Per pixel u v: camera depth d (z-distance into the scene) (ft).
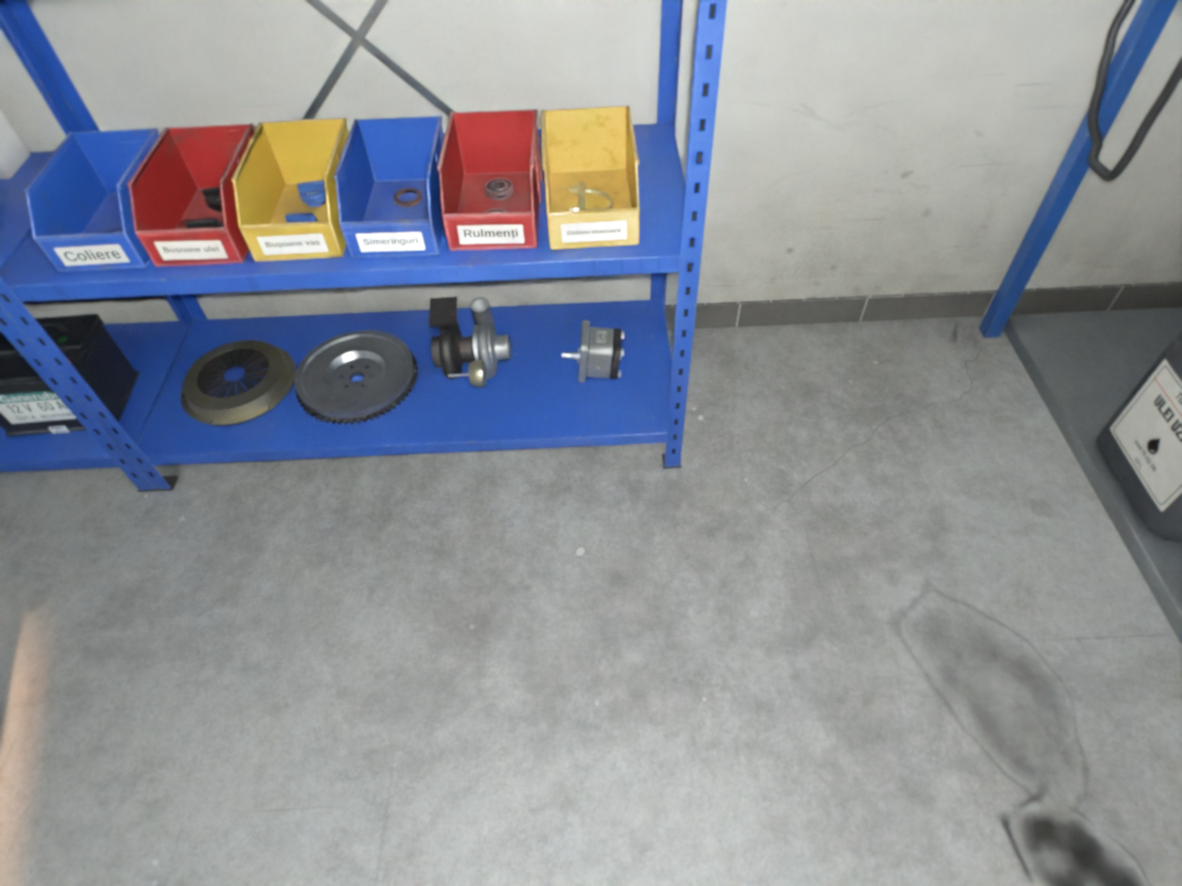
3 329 4.287
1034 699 4.359
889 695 4.400
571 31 4.560
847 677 4.477
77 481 5.614
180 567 5.108
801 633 4.664
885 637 4.630
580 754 4.241
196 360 5.846
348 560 5.102
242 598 4.941
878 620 4.703
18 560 5.184
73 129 4.797
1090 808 3.983
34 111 4.835
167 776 4.234
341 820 4.059
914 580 4.873
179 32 4.492
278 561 5.114
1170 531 4.749
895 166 5.341
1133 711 4.298
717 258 5.919
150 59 4.607
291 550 5.167
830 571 4.934
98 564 5.143
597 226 4.019
